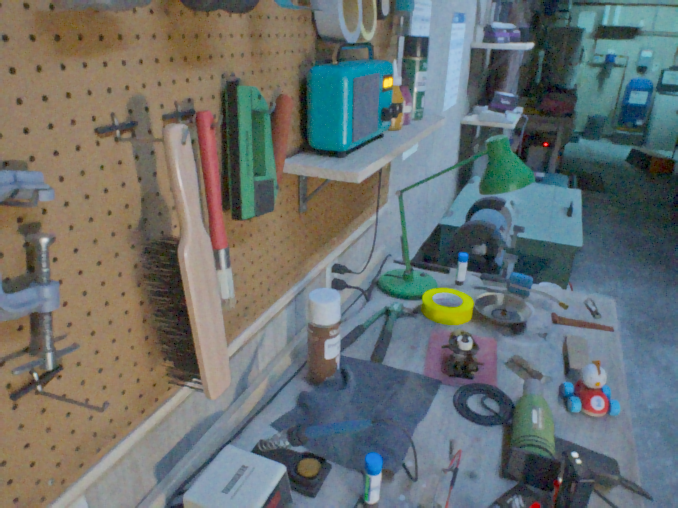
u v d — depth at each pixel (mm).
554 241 1855
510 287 1446
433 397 1027
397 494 813
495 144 1204
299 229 1024
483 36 2466
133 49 548
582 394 998
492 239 1591
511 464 827
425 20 1646
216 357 612
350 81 852
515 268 1957
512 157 1209
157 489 765
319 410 938
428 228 2349
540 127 4554
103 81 520
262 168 766
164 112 609
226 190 759
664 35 7684
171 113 621
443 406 1006
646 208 5119
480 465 872
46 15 451
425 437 928
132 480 721
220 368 622
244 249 838
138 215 602
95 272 558
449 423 963
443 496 812
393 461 834
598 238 4326
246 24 727
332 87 856
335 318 985
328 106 872
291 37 849
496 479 846
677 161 7102
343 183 1192
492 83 3115
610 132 8451
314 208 1066
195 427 847
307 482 800
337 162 887
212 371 609
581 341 1186
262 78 791
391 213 1715
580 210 2189
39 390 513
